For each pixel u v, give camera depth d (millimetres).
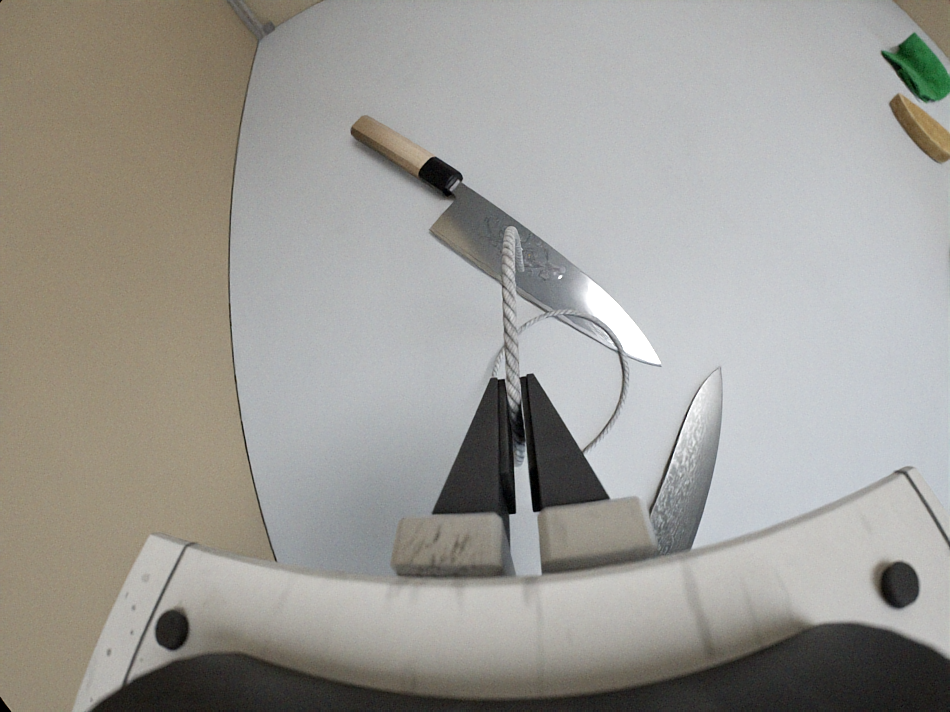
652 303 239
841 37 230
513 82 295
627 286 245
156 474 181
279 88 373
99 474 135
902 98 177
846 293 205
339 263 293
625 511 51
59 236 129
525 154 278
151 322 212
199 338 264
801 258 219
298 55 384
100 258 166
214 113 318
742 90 250
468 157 287
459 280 269
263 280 309
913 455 164
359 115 324
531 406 84
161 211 234
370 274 285
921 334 177
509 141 283
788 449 201
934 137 161
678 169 251
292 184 325
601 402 236
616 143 264
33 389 102
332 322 285
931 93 169
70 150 129
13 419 84
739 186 238
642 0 292
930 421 162
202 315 273
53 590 72
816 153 225
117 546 128
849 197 213
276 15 411
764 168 235
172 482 192
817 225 218
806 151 228
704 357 226
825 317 208
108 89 155
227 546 218
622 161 261
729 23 266
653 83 268
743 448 210
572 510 53
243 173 349
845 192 214
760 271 225
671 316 235
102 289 167
